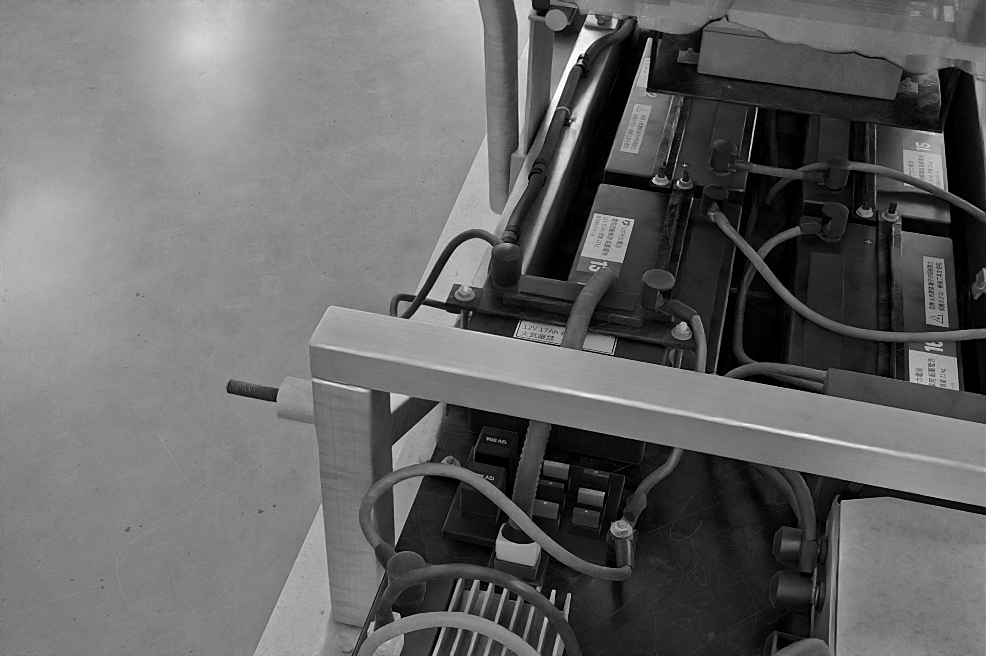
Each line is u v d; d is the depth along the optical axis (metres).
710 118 1.528
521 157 1.456
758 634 0.826
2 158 2.092
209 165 2.085
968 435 0.694
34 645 1.399
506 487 0.911
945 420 0.703
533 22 1.350
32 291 1.843
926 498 0.862
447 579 0.788
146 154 2.106
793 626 0.832
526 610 0.793
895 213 1.353
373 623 0.726
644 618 0.833
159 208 1.996
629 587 0.853
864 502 0.805
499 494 0.753
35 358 1.739
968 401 0.917
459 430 0.970
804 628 0.831
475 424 0.959
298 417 0.793
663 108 1.544
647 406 0.706
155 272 1.879
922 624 0.723
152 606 1.439
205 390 1.697
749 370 1.029
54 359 1.738
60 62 2.321
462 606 0.794
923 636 0.716
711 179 1.418
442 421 1.085
